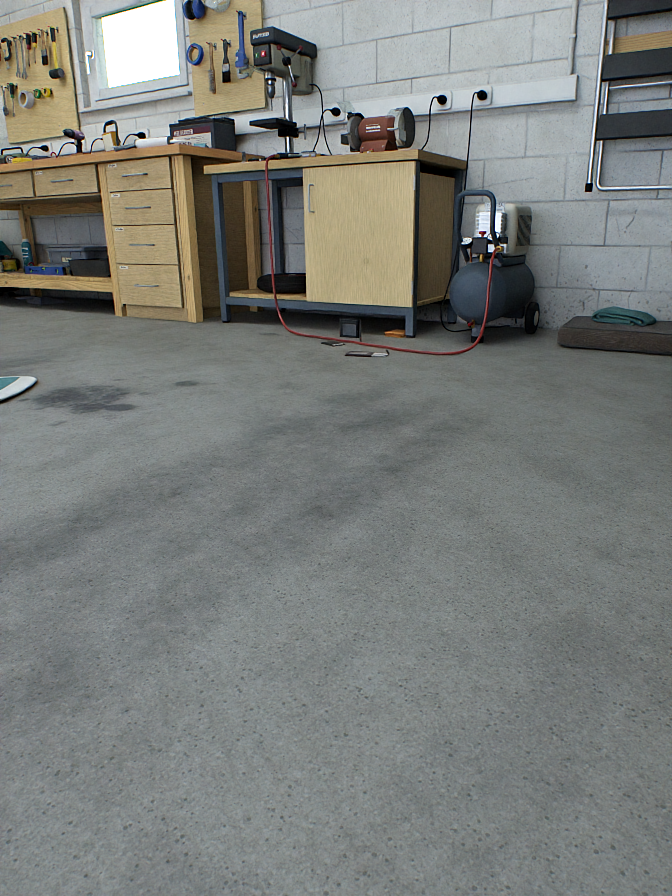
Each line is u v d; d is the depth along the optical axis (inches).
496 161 118.99
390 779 22.52
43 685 27.34
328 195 113.64
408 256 109.12
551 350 101.50
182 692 26.92
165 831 20.58
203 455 55.48
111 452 56.46
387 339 112.87
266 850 19.92
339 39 127.72
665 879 18.79
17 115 181.21
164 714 25.68
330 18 127.42
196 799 21.77
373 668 28.32
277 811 21.30
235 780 22.53
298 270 148.58
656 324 102.92
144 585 35.14
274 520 42.92
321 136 135.88
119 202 136.69
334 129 133.89
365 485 48.64
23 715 25.62
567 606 32.79
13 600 33.75
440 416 66.30
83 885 18.81
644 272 111.49
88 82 168.66
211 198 137.33
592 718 25.21
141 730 24.84
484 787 22.14
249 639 30.42
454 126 121.09
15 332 126.22
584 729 24.66
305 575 36.04
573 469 51.41
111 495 47.22
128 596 34.08
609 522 42.09
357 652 29.41
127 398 74.75
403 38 121.21
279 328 126.80
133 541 40.16
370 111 126.98
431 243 116.88
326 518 43.15
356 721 25.24
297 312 151.18
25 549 39.22
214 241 140.24
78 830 20.60
